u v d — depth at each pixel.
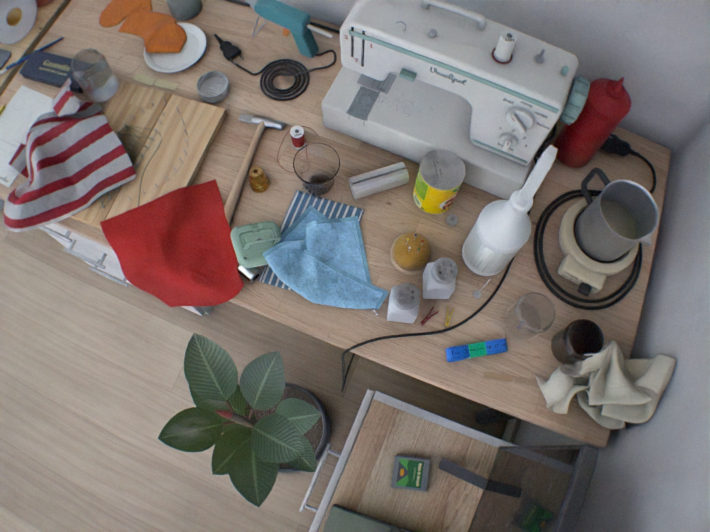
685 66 0.855
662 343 0.847
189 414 0.842
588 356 0.842
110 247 0.974
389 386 1.621
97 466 1.533
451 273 0.856
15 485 1.503
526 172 0.925
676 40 0.816
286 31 1.066
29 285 1.709
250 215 0.988
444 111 0.961
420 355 0.911
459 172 0.905
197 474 1.534
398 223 0.985
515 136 0.863
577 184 1.013
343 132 1.024
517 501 0.807
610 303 0.934
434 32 0.774
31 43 1.127
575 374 0.848
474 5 0.951
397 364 0.906
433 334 0.923
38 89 1.082
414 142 0.951
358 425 1.145
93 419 1.577
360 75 0.985
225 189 1.004
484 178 0.956
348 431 1.579
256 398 0.919
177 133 1.022
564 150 0.995
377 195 1.002
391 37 0.783
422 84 0.980
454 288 0.886
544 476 0.743
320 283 0.935
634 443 0.806
